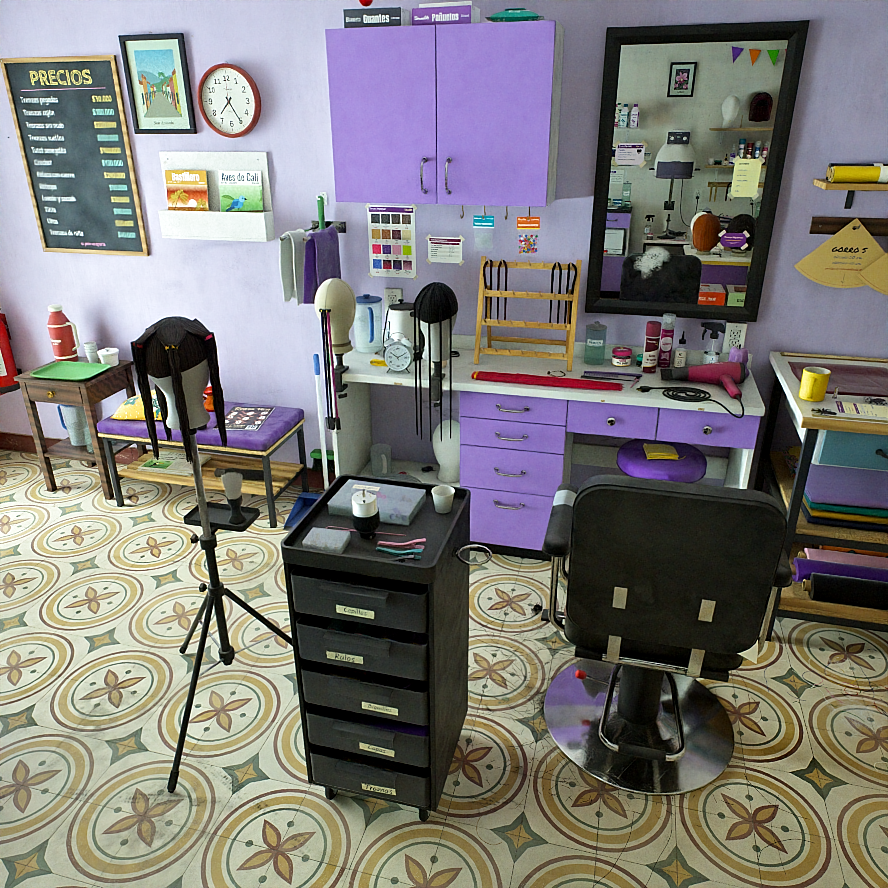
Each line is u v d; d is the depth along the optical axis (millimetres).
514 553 3124
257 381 3559
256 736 2230
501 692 2393
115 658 2557
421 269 3118
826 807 1990
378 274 3175
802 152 2585
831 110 2513
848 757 2143
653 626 1778
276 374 3515
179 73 3039
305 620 1782
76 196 3398
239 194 3165
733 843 1892
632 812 1978
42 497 3651
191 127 3110
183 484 3436
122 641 2640
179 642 2633
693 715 2261
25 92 3253
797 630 2672
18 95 3268
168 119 3132
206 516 2058
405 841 1903
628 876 1812
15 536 3311
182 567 3073
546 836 1914
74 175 3356
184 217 3213
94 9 3032
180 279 3441
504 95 2513
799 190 2634
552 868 1832
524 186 2616
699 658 1796
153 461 3594
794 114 2545
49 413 3988
